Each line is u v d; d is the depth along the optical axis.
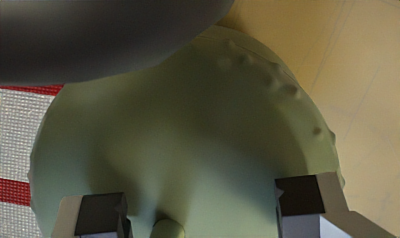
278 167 0.169
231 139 0.166
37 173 0.185
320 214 0.149
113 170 0.171
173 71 0.169
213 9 0.061
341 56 0.245
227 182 0.168
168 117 0.167
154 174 0.169
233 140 0.166
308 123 0.174
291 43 0.246
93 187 0.174
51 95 0.265
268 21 0.244
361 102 0.250
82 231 0.153
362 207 0.266
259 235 0.173
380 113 0.251
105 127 0.170
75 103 0.176
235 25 0.246
